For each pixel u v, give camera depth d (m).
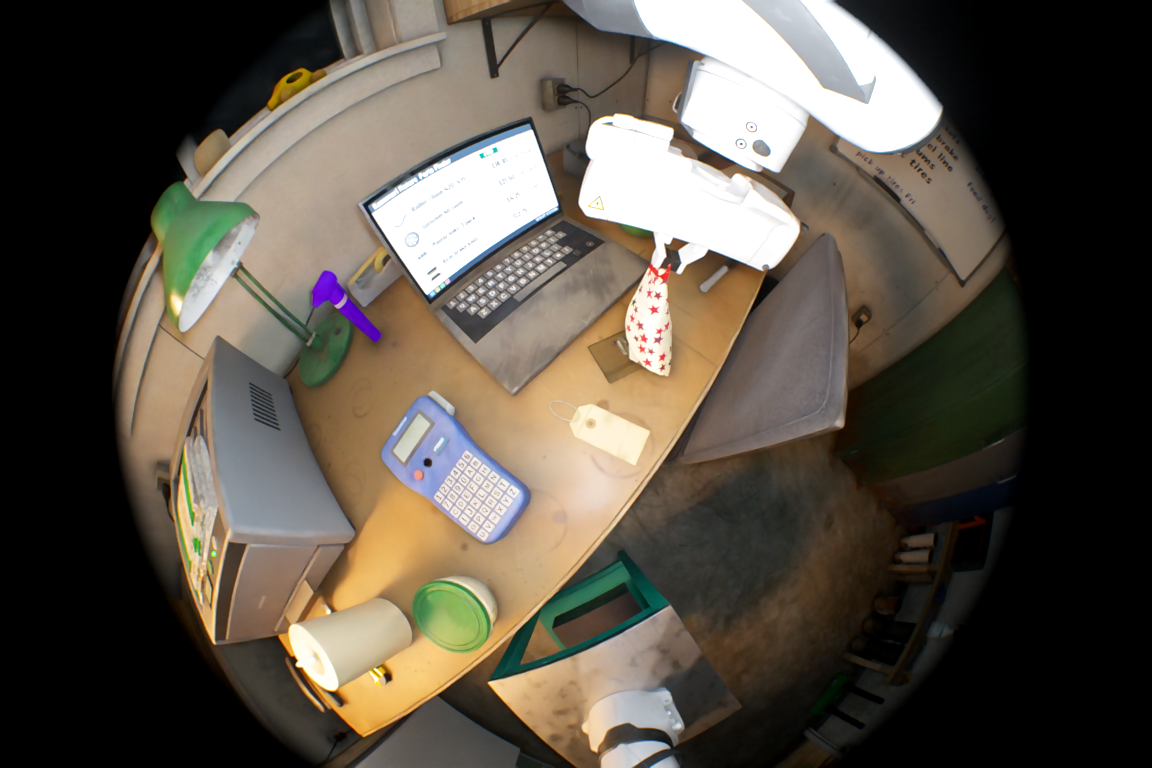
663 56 0.520
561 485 0.340
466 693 0.652
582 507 0.329
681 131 0.743
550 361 0.396
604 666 0.325
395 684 0.203
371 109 0.251
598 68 0.510
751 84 0.071
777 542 0.885
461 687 0.665
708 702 0.260
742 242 0.204
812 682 0.485
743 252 0.213
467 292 0.442
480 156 0.336
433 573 0.293
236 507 0.119
